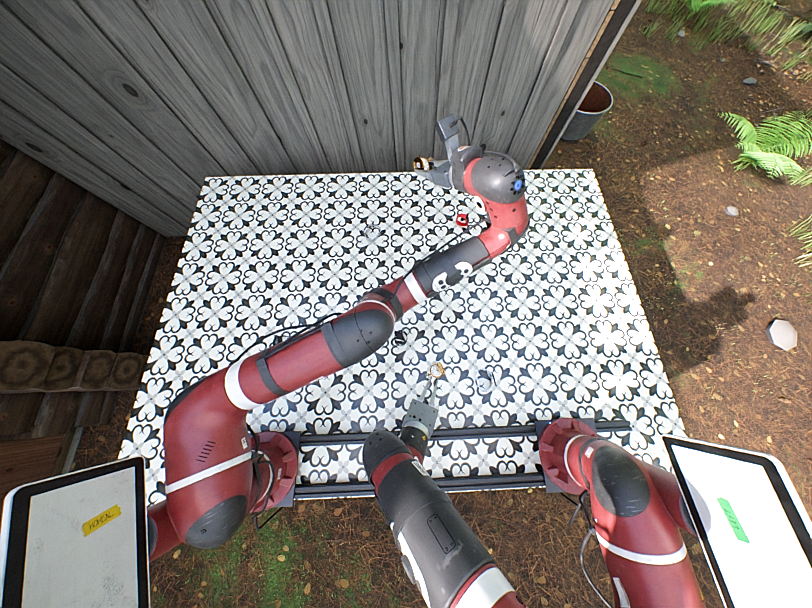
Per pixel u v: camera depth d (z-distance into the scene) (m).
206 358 0.921
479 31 0.905
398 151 1.340
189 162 1.324
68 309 1.338
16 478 1.242
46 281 1.270
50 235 1.285
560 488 0.767
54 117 1.065
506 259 1.075
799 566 0.301
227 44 0.886
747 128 2.040
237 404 0.493
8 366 0.985
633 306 1.009
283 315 0.980
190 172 1.383
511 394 0.891
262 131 1.197
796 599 0.306
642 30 3.007
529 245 1.100
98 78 0.950
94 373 1.265
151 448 0.821
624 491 0.470
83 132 1.122
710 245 1.950
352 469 0.809
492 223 0.612
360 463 0.815
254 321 0.970
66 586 0.308
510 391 0.895
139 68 0.932
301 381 0.494
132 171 1.333
